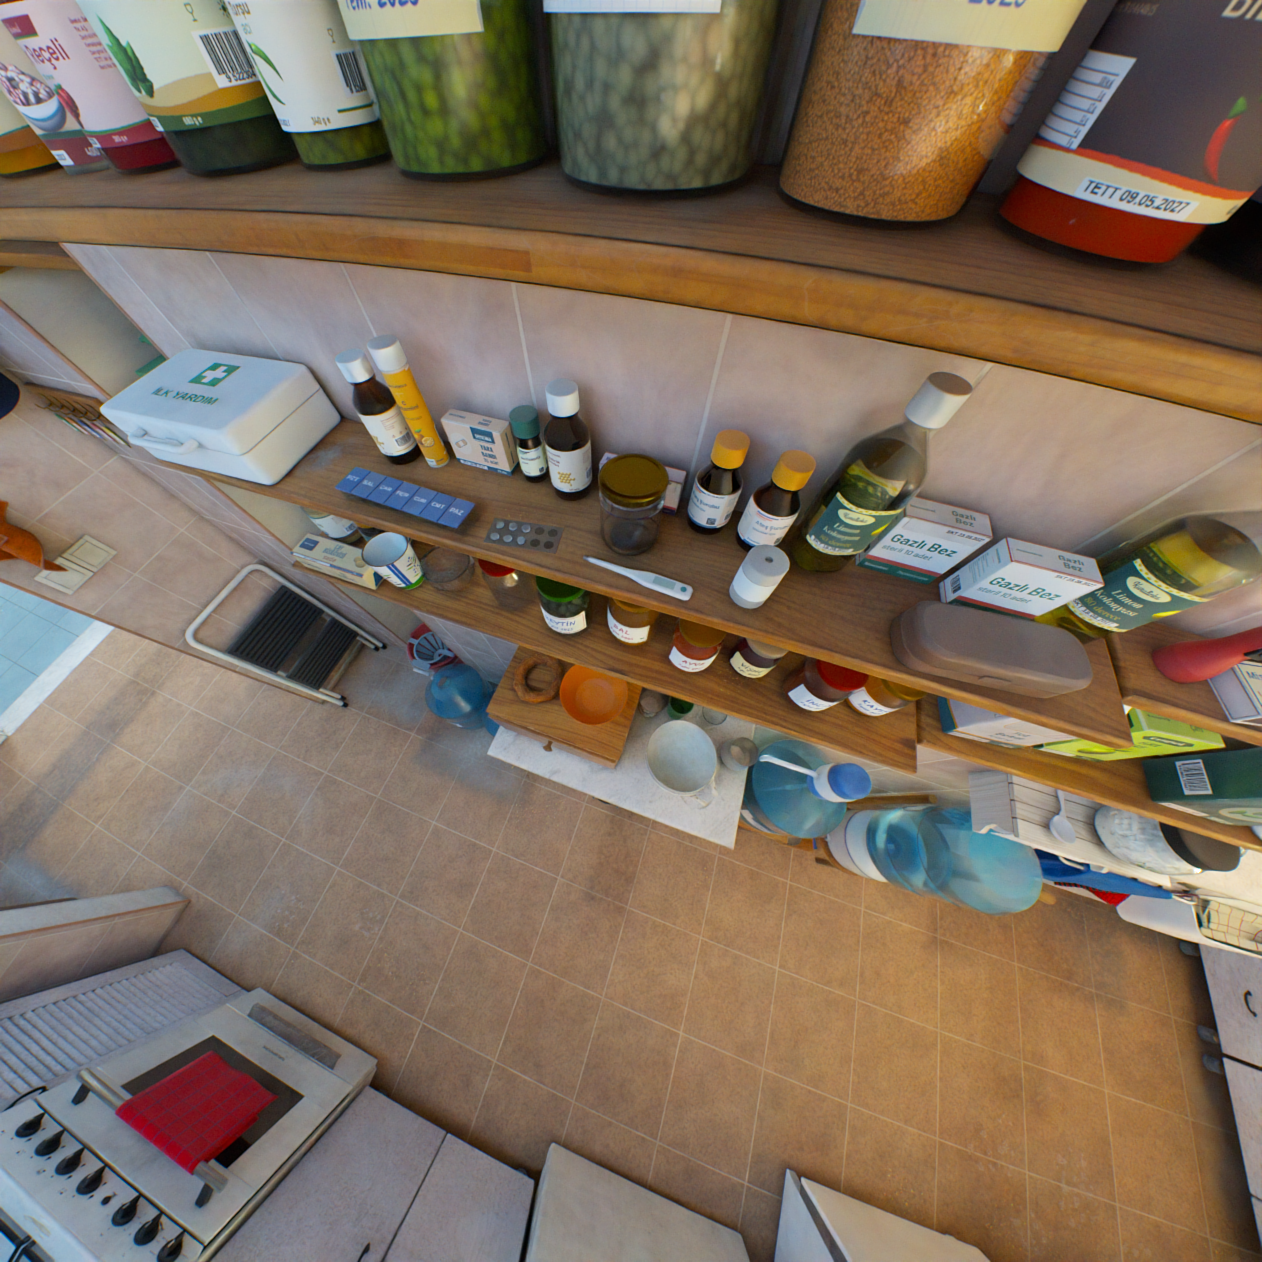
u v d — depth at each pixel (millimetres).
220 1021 1159
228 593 1353
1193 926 912
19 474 828
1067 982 1386
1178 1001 1340
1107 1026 1317
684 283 150
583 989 1412
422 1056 1318
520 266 164
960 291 127
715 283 147
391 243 172
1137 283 134
